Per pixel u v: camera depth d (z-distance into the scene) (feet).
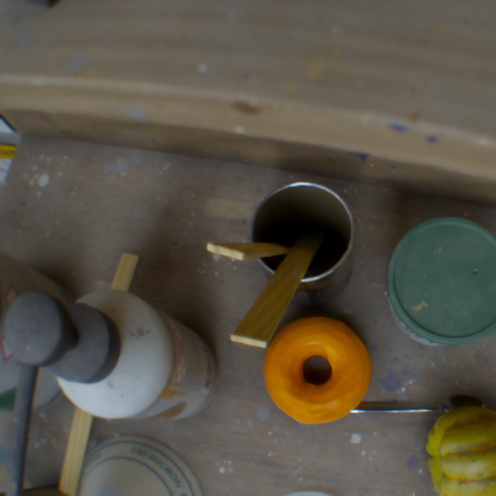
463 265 1.586
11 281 1.259
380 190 1.930
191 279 1.790
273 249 1.304
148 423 1.642
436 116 0.421
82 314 0.993
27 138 1.892
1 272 1.215
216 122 0.457
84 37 0.424
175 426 1.648
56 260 1.765
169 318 1.341
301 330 1.656
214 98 0.418
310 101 0.417
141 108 0.446
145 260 1.794
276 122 0.444
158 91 0.416
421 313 1.537
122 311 1.126
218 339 1.741
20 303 0.813
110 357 1.009
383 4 0.452
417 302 1.545
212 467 1.622
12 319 0.800
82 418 1.563
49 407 1.604
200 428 1.655
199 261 1.809
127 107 0.447
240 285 1.798
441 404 1.738
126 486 1.394
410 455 1.685
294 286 1.303
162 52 0.423
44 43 0.421
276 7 0.443
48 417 1.606
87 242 1.794
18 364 1.266
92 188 1.853
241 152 1.825
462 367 1.777
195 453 1.630
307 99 0.417
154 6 0.437
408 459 1.680
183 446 1.632
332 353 1.653
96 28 0.428
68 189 1.844
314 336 1.652
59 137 1.881
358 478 1.652
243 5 0.442
